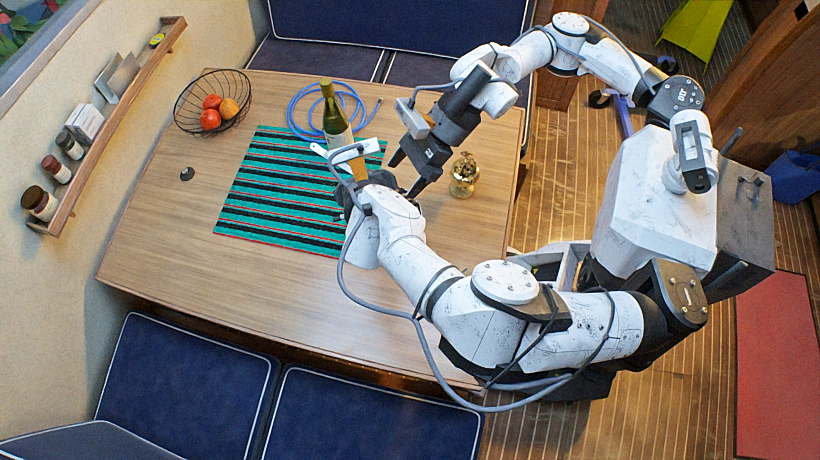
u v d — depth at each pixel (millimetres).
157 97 1318
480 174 1237
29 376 945
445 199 1206
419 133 730
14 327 886
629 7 2687
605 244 681
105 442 997
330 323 1070
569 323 461
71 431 970
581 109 2246
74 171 980
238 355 1278
